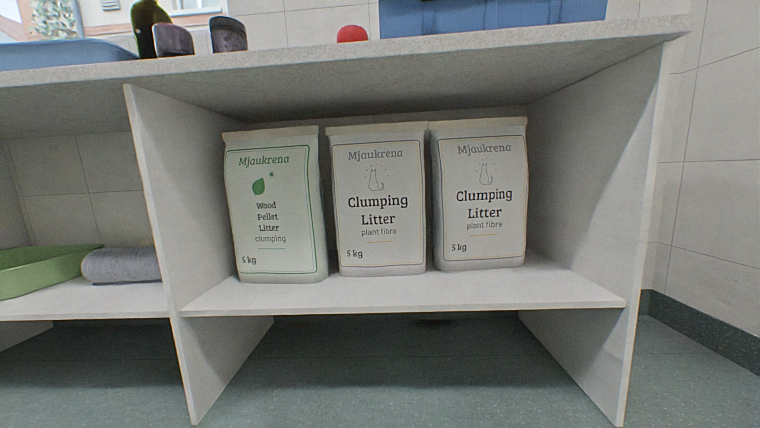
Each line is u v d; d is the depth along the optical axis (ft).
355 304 2.055
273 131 2.457
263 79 1.849
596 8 1.794
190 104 2.341
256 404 2.437
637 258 1.816
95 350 3.368
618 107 1.904
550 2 1.788
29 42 1.931
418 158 2.387
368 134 2.504
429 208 3.404
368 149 2.420
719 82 2.647
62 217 3.695
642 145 1.738
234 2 3.098
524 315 3.399
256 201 2.392
